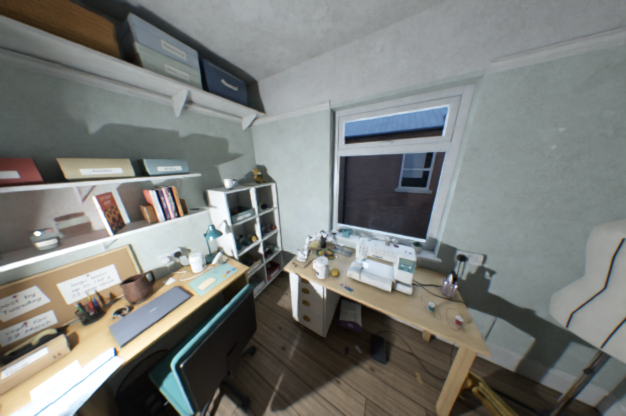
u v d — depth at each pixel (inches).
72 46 25.63
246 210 66.05
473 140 36.72
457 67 34.92
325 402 39.75
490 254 40.74
